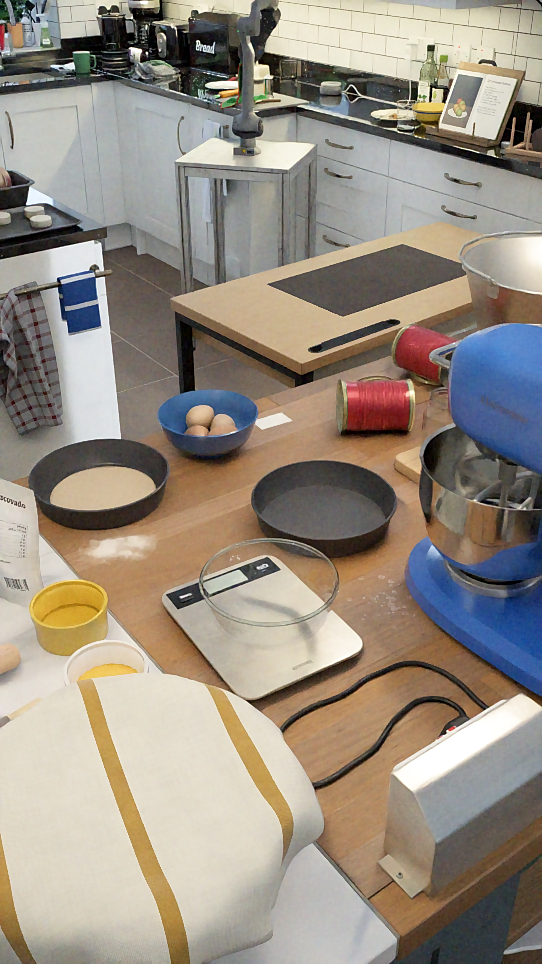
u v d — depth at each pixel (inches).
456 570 45.75
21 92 177.78
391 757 38.27
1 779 31.06
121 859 28.81
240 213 165.24
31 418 102.62
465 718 36.32
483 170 129.91
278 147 150.50
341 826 35.46
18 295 95.86
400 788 32.09
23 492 43.16
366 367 69.62
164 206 187.13
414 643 44.06
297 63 175.32
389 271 108.30
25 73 192.92
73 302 99.31
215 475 56.84
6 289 97.03
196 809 30.40
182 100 167.21
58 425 107.91
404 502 54.22
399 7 151.22
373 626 45.09
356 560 49.55
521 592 44.71
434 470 46.79
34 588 45.82
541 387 37.59
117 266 196.33
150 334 165.98
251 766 31.21
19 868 28.10
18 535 44.26
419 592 45.54
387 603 46.54
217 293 102.63
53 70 189.46
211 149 149.57
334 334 92.97
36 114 181.41
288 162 142.13
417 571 46.63
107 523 51.71
